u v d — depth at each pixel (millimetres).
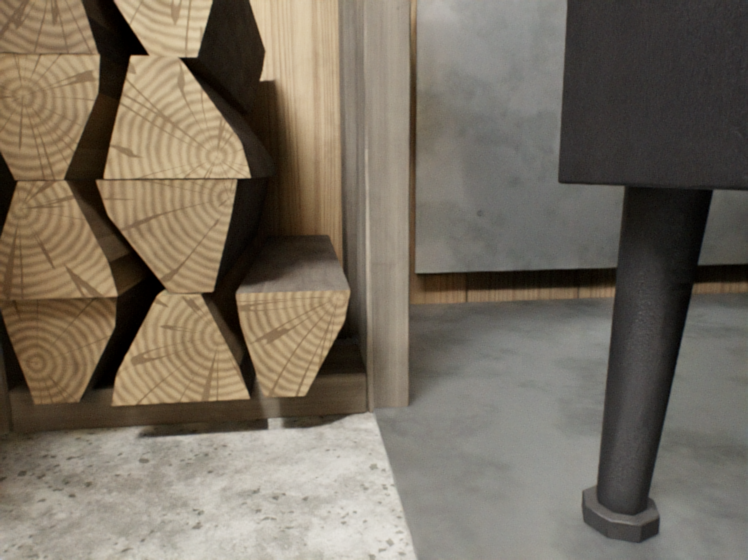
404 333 488
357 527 338
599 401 508
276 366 437
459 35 798
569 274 912
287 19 793
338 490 378
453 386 546
